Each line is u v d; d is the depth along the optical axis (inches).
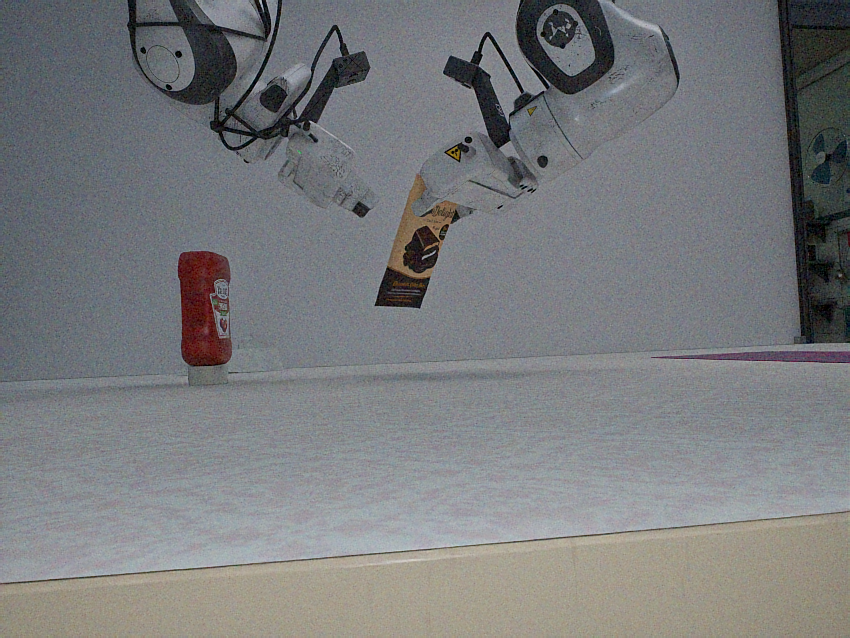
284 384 28.81
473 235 57.36
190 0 23.15
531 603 4.82
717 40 61.29
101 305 53.06
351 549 4.79
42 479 8.14
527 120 27.72
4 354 51.92
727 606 5.02
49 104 53.23
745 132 61.23
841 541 5.16
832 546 5.15
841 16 96.79
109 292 53.18
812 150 186.45
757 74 61.67
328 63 56.38
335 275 55.64
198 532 5.42
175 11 23.06
